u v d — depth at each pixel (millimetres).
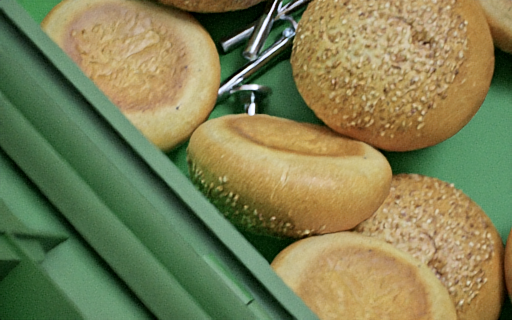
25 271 335
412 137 522
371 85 513
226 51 585
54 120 384
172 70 550
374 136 524
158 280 364
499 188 568
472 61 520
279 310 377
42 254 352
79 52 548
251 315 364
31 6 596
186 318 361
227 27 593
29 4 596
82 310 363
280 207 490
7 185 379
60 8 556
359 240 503
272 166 490
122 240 368
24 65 401
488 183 569
